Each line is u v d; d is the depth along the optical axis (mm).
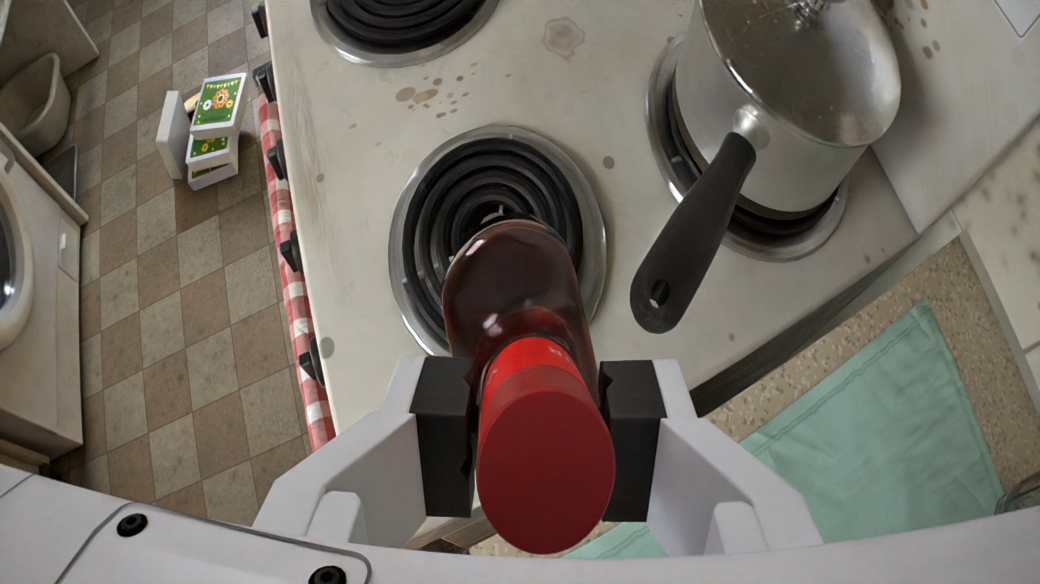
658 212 419
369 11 477
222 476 1203
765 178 363
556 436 70
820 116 309
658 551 322
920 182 395
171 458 1212
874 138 312
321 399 509
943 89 347
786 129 321
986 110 312
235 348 1313
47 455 1145
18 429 997
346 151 438
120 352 1303
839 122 308
